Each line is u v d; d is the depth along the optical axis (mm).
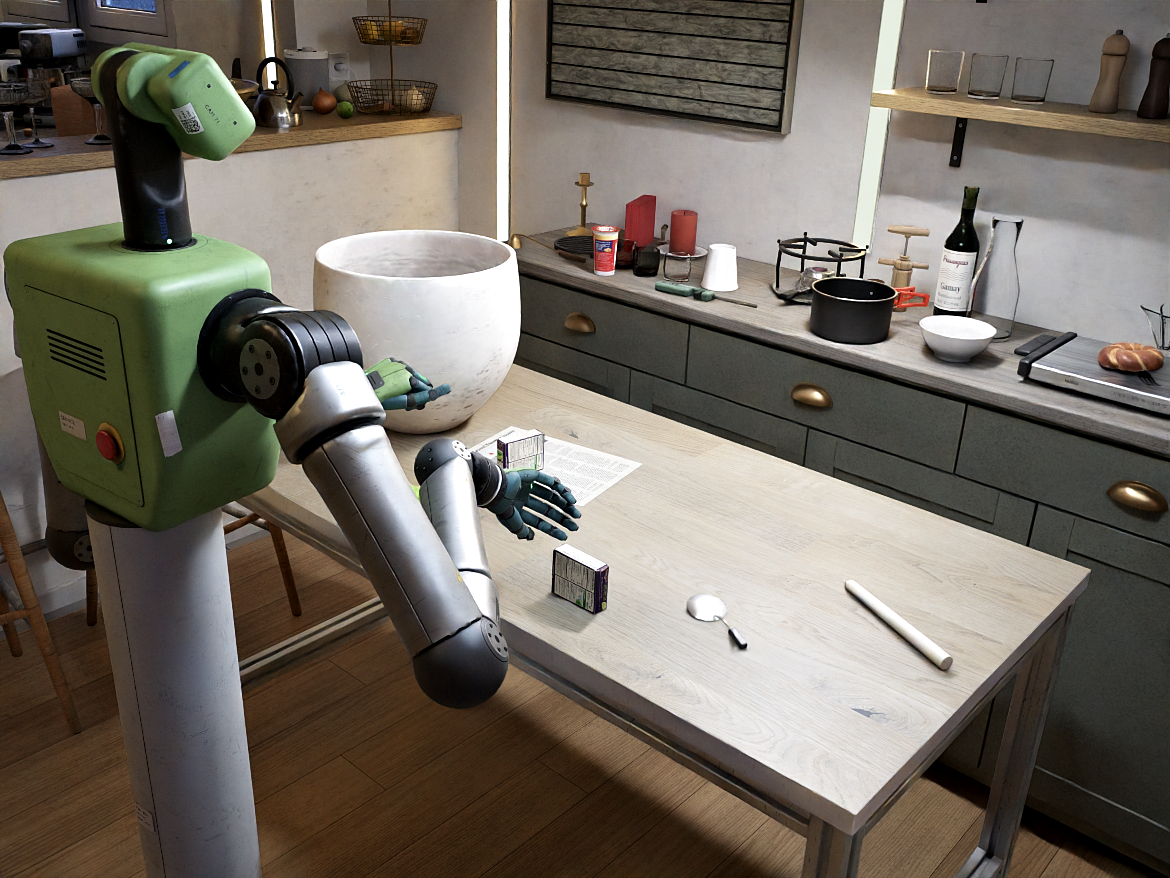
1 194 2532
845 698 1401
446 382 1980
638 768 2434
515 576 1647
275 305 1157
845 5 2517
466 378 1996
